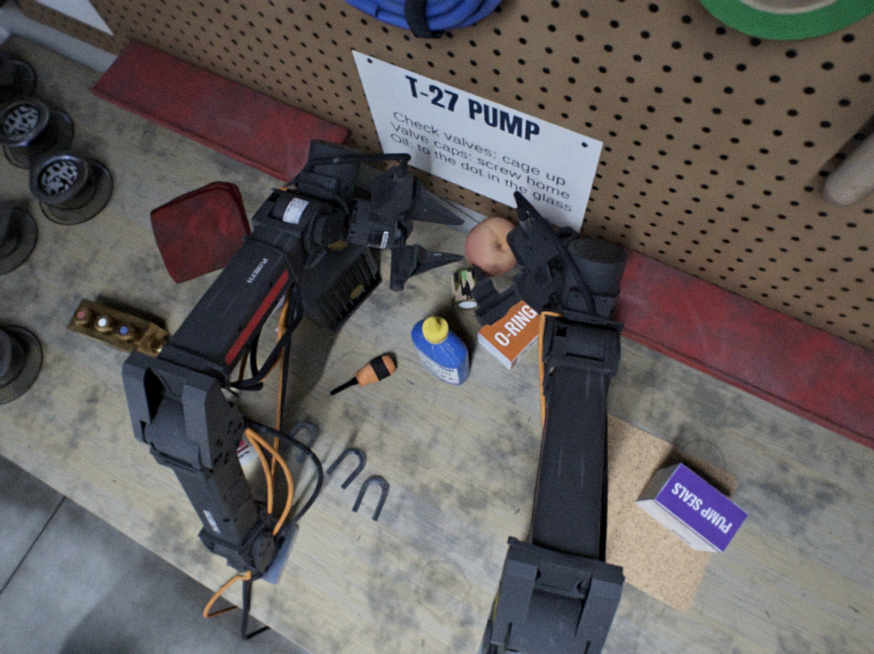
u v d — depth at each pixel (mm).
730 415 909
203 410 527
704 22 436
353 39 660
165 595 1747
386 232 749
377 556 885
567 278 639
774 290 694
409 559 881
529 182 743
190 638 1707
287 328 647
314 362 984
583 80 546
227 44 807
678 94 507
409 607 861
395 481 916
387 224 744
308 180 702
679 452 895
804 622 818
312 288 894
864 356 705
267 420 961
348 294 965
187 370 532
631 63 502
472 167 778
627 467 895
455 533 887
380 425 944
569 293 624
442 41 592
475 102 652
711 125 519
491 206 850
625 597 844
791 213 568
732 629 822
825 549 844
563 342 592
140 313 1035
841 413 687
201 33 815
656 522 868
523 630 479
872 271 584
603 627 456
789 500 867
